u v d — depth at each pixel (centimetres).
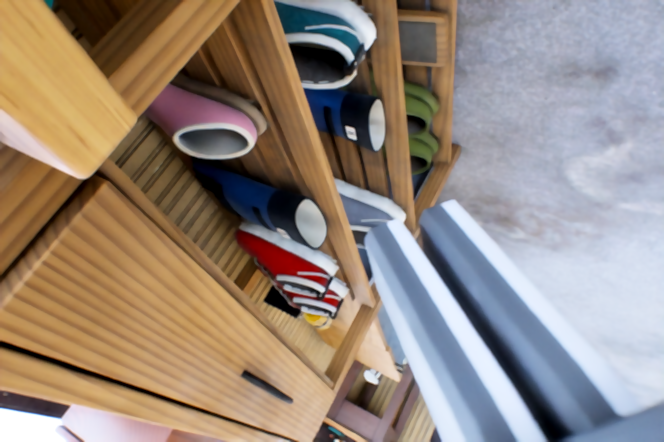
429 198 116.9
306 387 79.3
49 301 29.6
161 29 31.0
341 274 96.9
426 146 112.1
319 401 88.9
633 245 122.5
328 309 97.3
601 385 6.2
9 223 26.8
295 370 71.9
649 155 95.8
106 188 30.3
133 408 40.7
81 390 34.7
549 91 94.7
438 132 111.6
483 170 127.1
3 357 28.2
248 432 64.6
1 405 77.0
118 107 12.2
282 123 54.9
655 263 124.2
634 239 120.2
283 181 69.4
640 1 72.2
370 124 83.0
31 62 10.0
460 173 133.5
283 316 165.9
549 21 82.2
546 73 91.4
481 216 147.3
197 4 32.8
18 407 79.8
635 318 153.3
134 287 35.6
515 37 88.1
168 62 32.4
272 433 75.4
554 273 154.7
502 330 7.5
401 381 245.0
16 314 27.9
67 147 11.4
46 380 31.6
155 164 90.0
